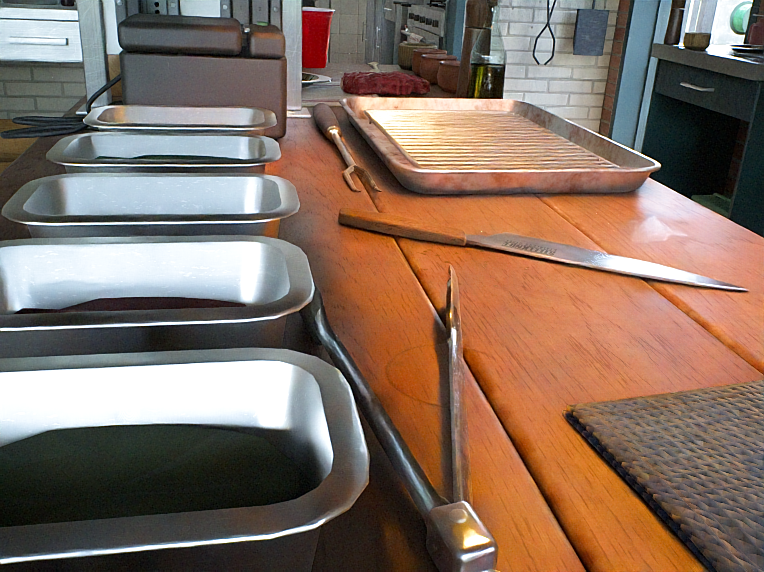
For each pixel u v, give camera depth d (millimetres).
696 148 2912
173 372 282
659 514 313
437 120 1012
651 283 562
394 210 690
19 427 276
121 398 281
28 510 236
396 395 393
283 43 875
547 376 418
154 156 633
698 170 2951
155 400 283
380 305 496
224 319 319
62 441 270
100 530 199
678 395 392
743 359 451
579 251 598
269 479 256
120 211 518
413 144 869
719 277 574
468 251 599
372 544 291
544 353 444
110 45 1037
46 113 3492
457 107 1118
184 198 524
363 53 8319
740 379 426
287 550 223
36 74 3417
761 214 2390
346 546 289
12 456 262
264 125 696
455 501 310
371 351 436
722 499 314
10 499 242
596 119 4012
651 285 560
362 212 641
